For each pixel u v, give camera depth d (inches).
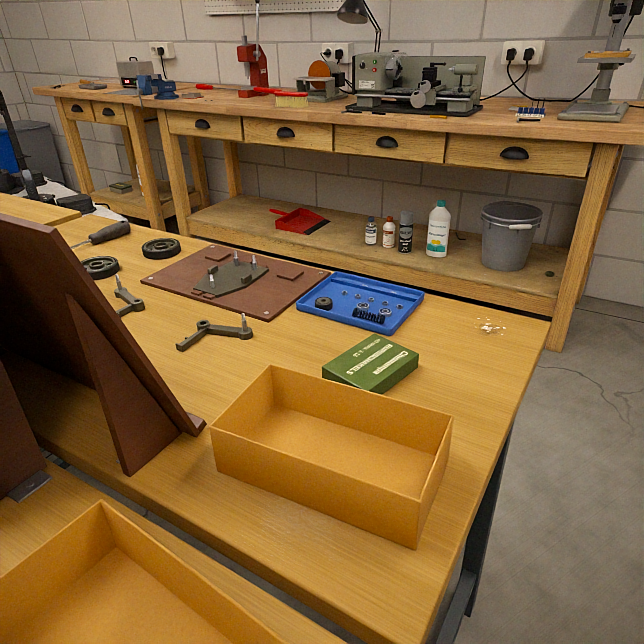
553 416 71.55
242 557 20.01
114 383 20.88
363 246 100.23
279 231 108.54
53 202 76.31
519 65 89.07
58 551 17.74
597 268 97.52
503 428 25.15
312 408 25.75
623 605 49.16
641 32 79.08
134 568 19.14
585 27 82.20
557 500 59.43
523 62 86.68
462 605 42.61
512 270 88.53
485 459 23.44
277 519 20.94
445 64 77.89
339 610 17.84
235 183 129.86
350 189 117.61
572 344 86.69
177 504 21.74
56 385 29.14
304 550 19.71
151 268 42.57
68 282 18.20
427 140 79.76
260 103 95.33
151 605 17.93
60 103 124.72
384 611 17.66
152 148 145.49
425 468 22.86
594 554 53.61
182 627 17.26
